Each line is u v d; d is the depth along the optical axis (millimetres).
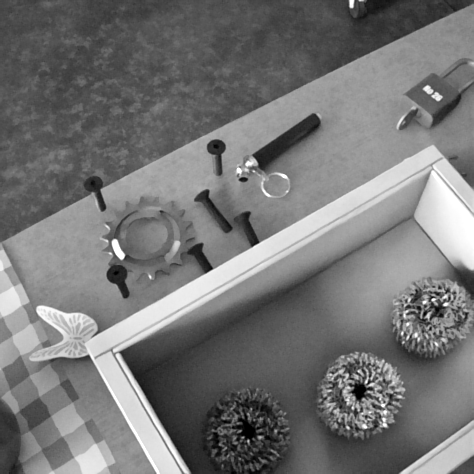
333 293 553
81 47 1767
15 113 1672
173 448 430
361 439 499
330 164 614
